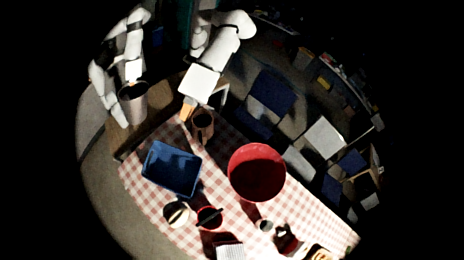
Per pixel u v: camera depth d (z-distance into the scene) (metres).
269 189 0.660
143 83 0.388
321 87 2.834
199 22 0.426
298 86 2.514
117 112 0.596
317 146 1.108
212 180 0.685
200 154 0.734
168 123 0.769
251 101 1.995
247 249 0.531
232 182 0.652
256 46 2.974
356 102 3.393
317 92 2.644
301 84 2.589
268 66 2.586
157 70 1.923
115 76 0.984
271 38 3.611
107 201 0.841
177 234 0.497
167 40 1.977
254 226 0.608
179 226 0.502
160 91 0.949
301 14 10.874
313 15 9.858
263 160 0.743
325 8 6.462
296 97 1.005
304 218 0.670
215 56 0.261
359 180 1.468
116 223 0.754
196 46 0.674
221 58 0.268
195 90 0.254
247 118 1.263
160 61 2.048
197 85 0.253
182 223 0.512
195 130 0.637
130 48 0.261
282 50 3.266
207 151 0.751
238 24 0.264
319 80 2.873
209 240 0.523
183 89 0.248
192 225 0.546
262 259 0.503
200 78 0.252
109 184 0.964
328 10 6.957
